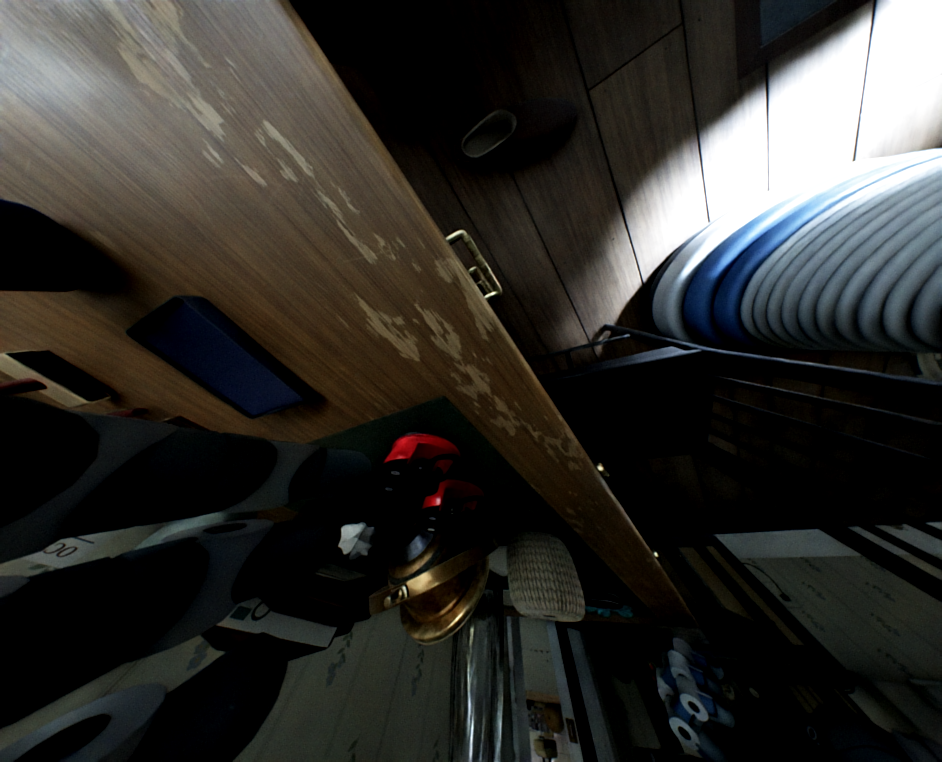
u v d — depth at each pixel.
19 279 0.104
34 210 0.098
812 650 0.868
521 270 0.704
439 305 0.110
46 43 0.073
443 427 0.162
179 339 0.130
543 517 0.227
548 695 1.195
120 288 0.124
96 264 0.117
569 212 0.608
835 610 1.106
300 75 0.071
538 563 0.210
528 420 0.150
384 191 0.086
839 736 0.225
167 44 0.070
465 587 0.184
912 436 0.905
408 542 0.200
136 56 0.073
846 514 0.307
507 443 0.166
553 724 1.150
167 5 0.066
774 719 0.258
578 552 0.270
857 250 0.347
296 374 0.148
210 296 0.121
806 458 1.037
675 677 0.283
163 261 0.112
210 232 0.102
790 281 0.421
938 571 1.084
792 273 0.415
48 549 0.207
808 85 0.450
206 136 0.082
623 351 0.826
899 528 1.237
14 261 0.096
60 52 0.074
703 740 0.244
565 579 0.199
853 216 0.363
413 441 0.157
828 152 0.498
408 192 0.086
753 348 0.569
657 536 0.876
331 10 0.290
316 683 0.358
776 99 0.464
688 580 0.736
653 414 0.468
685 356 0.386
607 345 0.819
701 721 0.249
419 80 0.501
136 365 0.160
